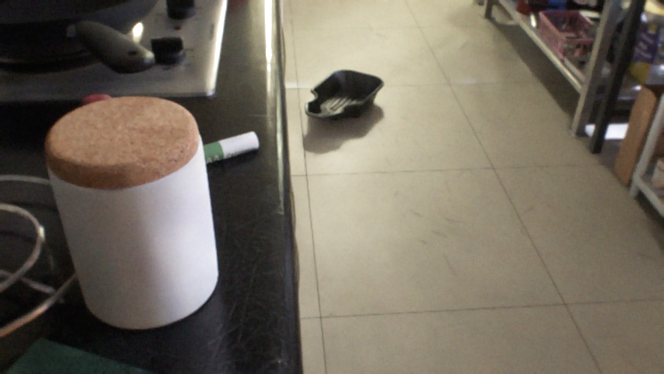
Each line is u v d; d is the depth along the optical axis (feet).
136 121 1.100
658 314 5.077
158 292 1.138
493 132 7.360
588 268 5.504
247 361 1.131
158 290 1.136
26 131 1.763
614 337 4.877
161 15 2.471
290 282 1.326
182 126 1.088
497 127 7.455
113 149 1.026
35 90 1.927
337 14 10.358
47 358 1.094
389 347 4.768
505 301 5.171
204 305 1.240
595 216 6.101
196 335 1.178
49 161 1.031
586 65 7.607
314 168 6.704
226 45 2.261
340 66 8.753
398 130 7.368
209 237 1.197
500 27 9.996
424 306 5.113
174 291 1.156
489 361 4.674
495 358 4.697
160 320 1.178
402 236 5.820
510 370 4.608
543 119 7.625
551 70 8.741
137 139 1.052
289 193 1.603
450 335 4.871
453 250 5.672
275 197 1.537
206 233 1.178
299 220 5.989
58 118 1.824
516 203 6.253
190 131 1.080
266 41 2.297
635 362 4.685
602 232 5.906
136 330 1.186
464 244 5.740
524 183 6.533
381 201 6.249
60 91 1.923
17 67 2.036
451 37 9.641
